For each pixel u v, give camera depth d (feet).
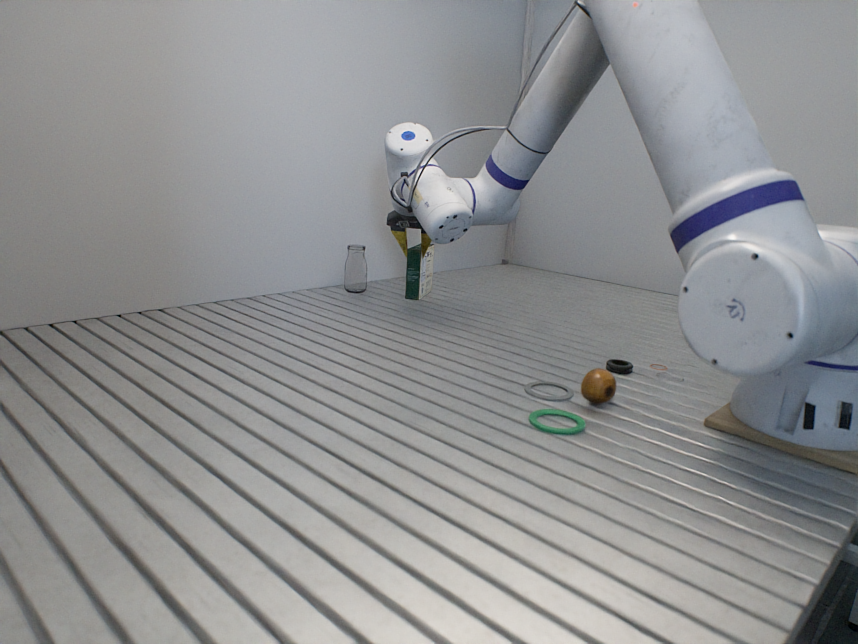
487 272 6.887
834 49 4.965
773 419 2.840
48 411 2.864
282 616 1.654
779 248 2.309
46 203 3.931
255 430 2.735
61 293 4.112
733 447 2.827
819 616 5.549
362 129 5.569
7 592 1.674
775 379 2.878
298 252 5.379
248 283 5.099
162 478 2.300
